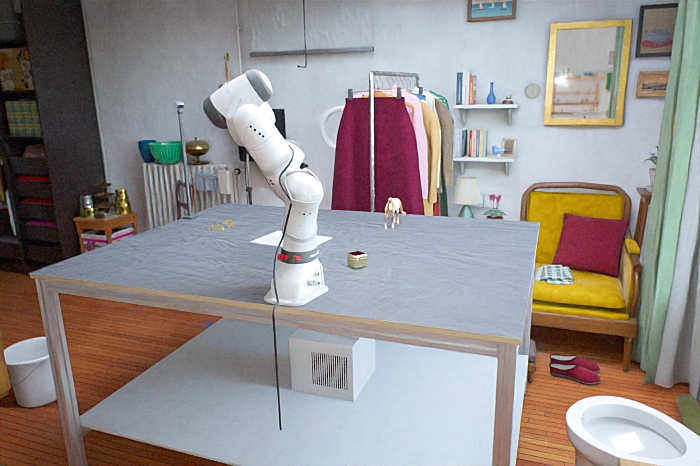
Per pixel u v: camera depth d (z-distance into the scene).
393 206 2.496
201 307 1.787
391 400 2.336
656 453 1.902
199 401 2.363
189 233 2.524
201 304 1.771
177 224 2.701
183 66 4.386
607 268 3.197
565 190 3.592
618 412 2.018
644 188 3.363
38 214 4.589
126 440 2.491
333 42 3.813
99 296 1.929
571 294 2.997
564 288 3.036
